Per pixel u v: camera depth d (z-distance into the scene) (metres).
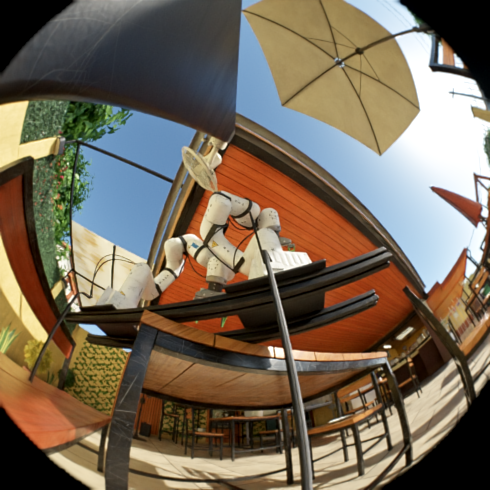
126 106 0.053
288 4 0.533
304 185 1.632
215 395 0.554
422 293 2.827
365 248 2.091
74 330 2.919
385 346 5.778
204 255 0.687
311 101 1.190
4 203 0.132
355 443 0.296
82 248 2.386
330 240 2.018
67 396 0.295
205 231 0.618
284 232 1.959
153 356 0.340
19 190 0.176
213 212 0.584
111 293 0.405
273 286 0.189
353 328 3.212
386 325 3.452
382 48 0.649
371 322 3.192
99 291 2.916
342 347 3.731
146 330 0.254
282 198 1.764
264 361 0.314
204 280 2.302
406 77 0.744
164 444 1.419
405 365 2.684
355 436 0.335
